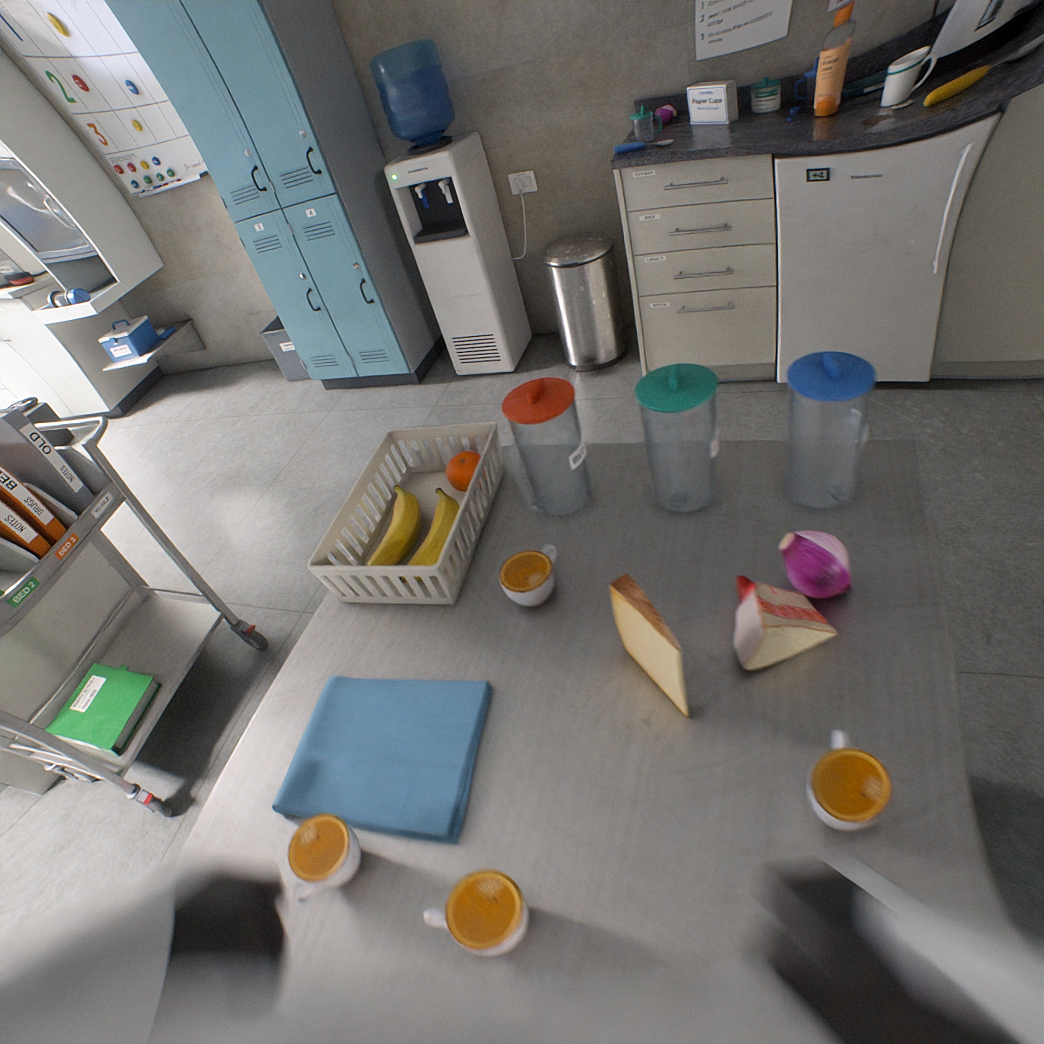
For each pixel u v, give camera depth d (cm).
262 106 213.5
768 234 192.4
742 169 179.8
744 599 61.6
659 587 70.8
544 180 254.0
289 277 270.5
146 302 363.2
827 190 173.6
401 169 229.2
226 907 7.0
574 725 61.2
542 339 304.8
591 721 61.0
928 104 158.8
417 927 50.7
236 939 7.0
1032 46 156.9
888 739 52.4
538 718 62.6
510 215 269.3
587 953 46.4
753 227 192.2
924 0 186.0
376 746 64.1
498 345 277.1
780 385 232.8
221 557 240.4
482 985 46.2
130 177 298.5
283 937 8.4
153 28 208.7
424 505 91.6
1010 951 6.2
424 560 78.6
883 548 67.1
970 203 167.1
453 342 282.5
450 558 82.0
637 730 59.2
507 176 256.7
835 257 187.9
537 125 237.4
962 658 140.2
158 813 162.2
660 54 205.9
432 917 47.2
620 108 224.2
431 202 247.5
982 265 177.1
